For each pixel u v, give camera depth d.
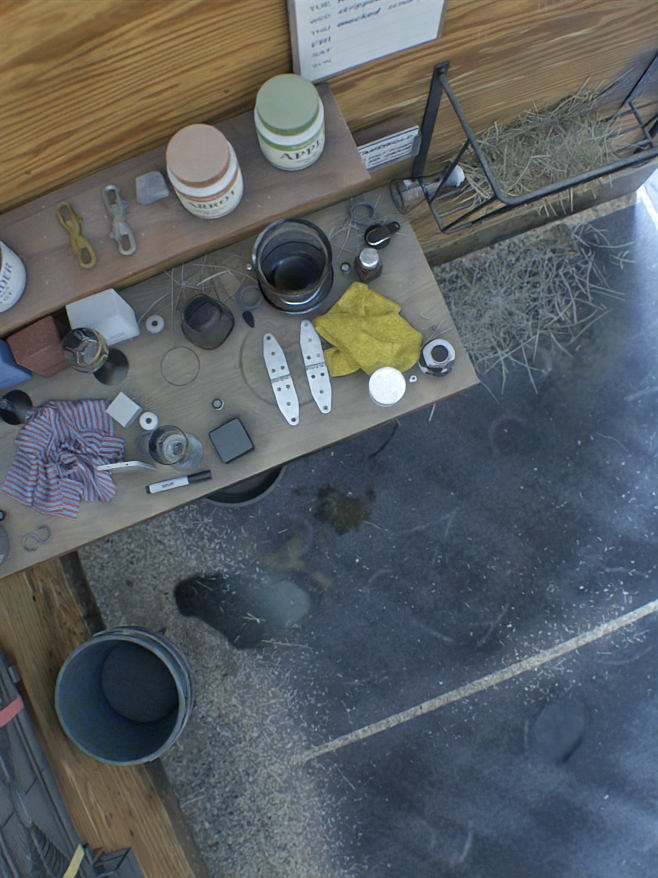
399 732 2.414
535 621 2.443
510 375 2.510
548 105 1.575
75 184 1.152
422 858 2.378
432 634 2.441
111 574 2.458
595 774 2.400
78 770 1.804
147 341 1.648
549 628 2.441
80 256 1.134
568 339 2.521
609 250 2.547
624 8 1.259
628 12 1.278
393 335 1.634
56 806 1.282
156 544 2.468
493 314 2.525
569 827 2.385
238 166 1.082
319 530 2.469
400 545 2.465
